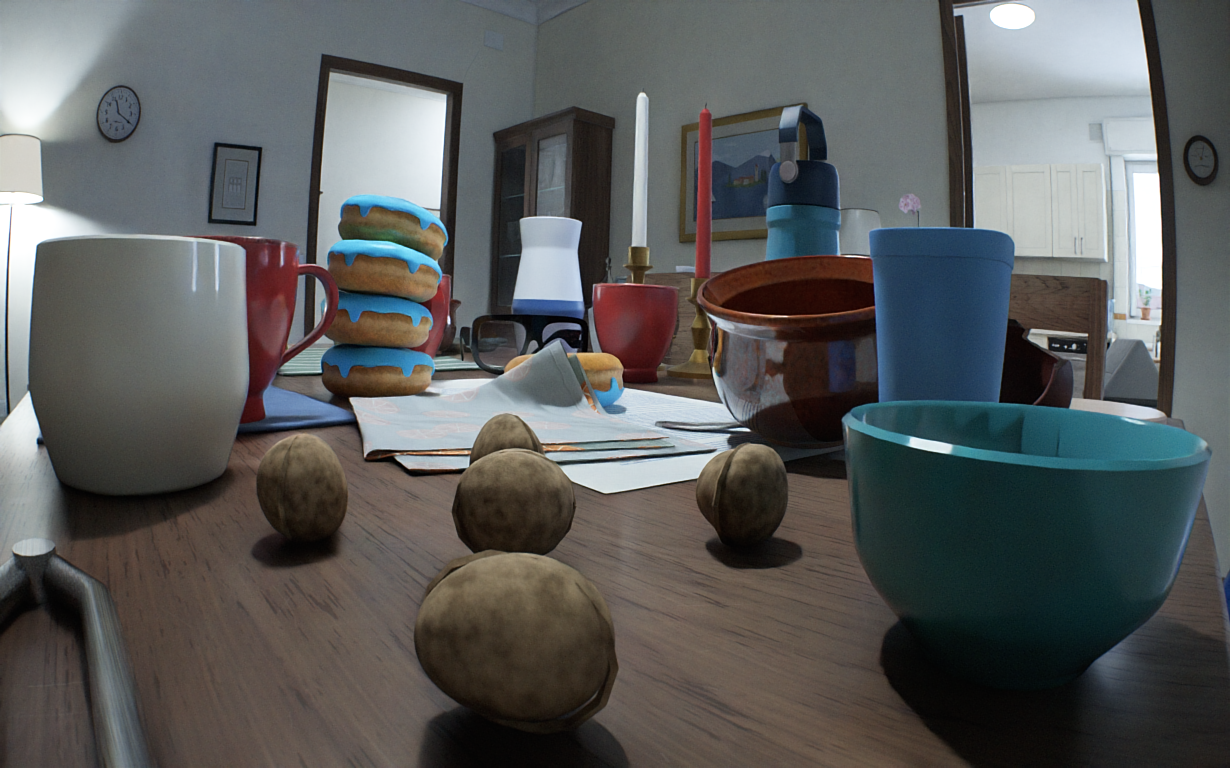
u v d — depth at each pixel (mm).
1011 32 4103
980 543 104
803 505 270
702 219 875
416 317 531
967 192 2692
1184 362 1863
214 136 3280
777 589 182
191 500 221
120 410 198
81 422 192
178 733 91
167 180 3110
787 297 462
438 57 4245
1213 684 93
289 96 3574
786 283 459
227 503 224
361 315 507
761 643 149
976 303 240
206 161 3263
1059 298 949
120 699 79
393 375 519
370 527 219
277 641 132
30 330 195
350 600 160
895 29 2768
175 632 125
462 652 99
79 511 185
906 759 99
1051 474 95
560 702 99
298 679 118
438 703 118
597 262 4146
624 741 110
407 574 181
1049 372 394
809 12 3109
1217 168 1682
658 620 162
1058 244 4944
